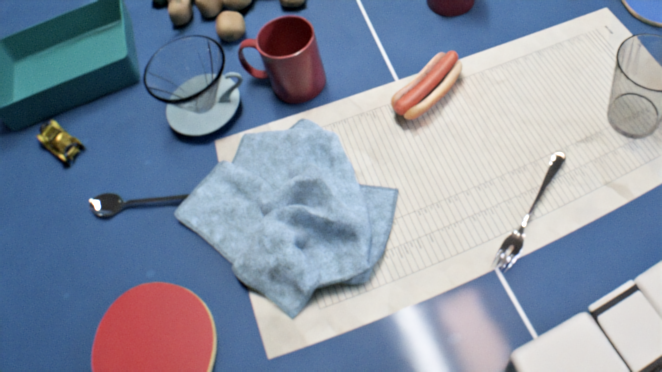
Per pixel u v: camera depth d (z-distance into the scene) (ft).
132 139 2.194
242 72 2.541
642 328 1.407
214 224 1.924
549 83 2.585
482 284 1.855
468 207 2.090
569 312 1.781
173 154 2.162
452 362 1.634
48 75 2.397
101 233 1.837
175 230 1.901
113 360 1.442
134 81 2.417
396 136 2.327
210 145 2.218
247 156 2.153
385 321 1.730
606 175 2.217
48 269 1.675
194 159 2.156
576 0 3.035
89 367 1.434
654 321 1.422
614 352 1.360
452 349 1.669
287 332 1.662
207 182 2.027
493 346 1.683
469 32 2.818
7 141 2.082
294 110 2.396
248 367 1.550
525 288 1.848
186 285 1.740
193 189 2.048
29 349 1.420
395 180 2.165
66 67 2.450
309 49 2.287
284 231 1.810
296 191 1.951
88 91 2.278
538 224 2.044
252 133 2.227
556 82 2.591
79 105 2.297
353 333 1.687
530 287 1.851
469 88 2.545
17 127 2.117
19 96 2.274
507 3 2.994
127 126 2.242
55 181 1.975
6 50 2.361
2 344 1.402
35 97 2.103
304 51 2.259
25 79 2.359
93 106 2.303
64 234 1.801
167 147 2.185
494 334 1.715
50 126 2.080
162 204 1.978
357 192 2.049
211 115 2.256
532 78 2.605
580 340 1.384
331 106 2.426
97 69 2.245
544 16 2.929
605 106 2.492
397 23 2.845
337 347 1.643
